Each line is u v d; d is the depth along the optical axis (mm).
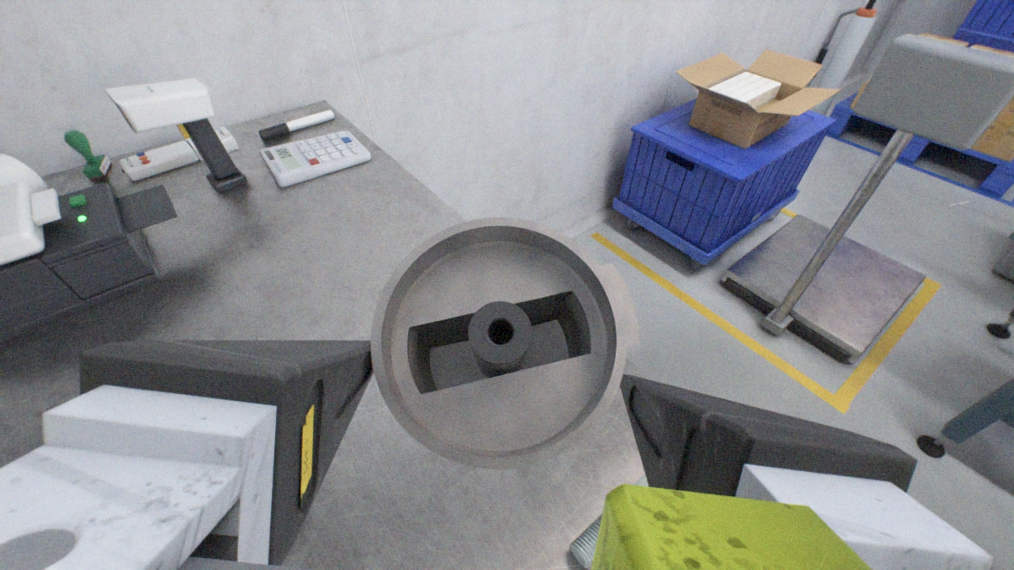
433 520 344
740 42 1782
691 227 1483
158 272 531
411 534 337
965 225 1833
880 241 1755
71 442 51
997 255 1704
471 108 1132
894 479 65
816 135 1516
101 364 58
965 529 1029
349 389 95
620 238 1751
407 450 383
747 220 1566
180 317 483
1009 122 1854
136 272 500
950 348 1392
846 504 57
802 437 66
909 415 1230
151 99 530
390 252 561
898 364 1348
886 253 1705
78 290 474
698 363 1342
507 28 1067
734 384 1292
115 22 647
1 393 417
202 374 59
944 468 1127
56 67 635
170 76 720
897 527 54
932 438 1166
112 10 638
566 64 1254
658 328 1435
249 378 59
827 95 1322
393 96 981
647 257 1674
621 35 1328
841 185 2033
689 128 1474
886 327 1449
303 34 805
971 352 1382
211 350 68
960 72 816
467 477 367
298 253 558
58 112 662
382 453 381
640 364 1337
